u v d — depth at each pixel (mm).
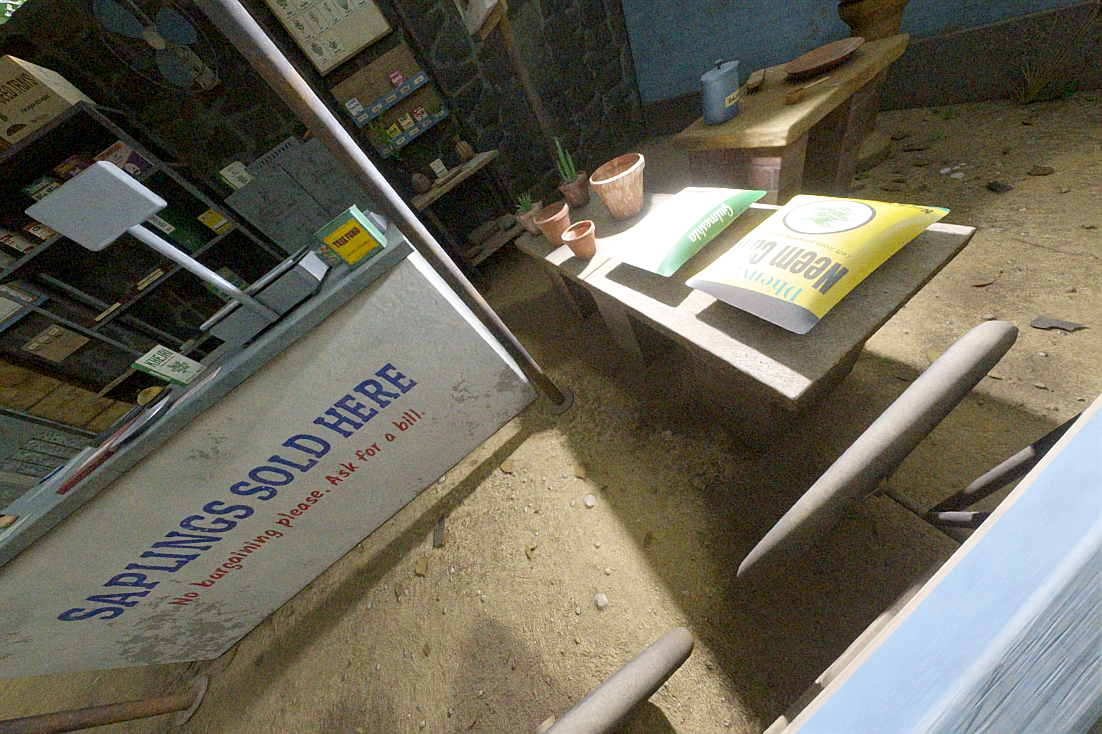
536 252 1240
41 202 535
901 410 304
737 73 968
